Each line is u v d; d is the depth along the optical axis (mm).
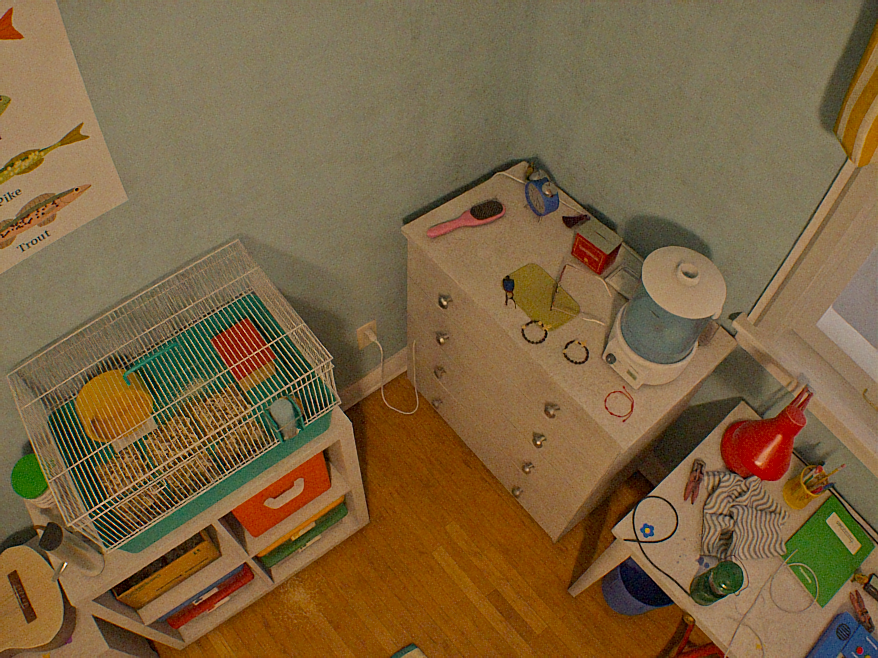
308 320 1850
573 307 1581
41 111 903
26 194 981
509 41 1582
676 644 1889
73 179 1035
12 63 811
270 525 1659
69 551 1088
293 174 1420
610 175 1672
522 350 1516
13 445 1333
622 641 1897
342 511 1946
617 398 1443
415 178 1730
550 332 1537
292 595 1940
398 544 2064
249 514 1522
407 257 1974
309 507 1727
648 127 1478
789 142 1184
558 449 1658
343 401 2298
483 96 1674
